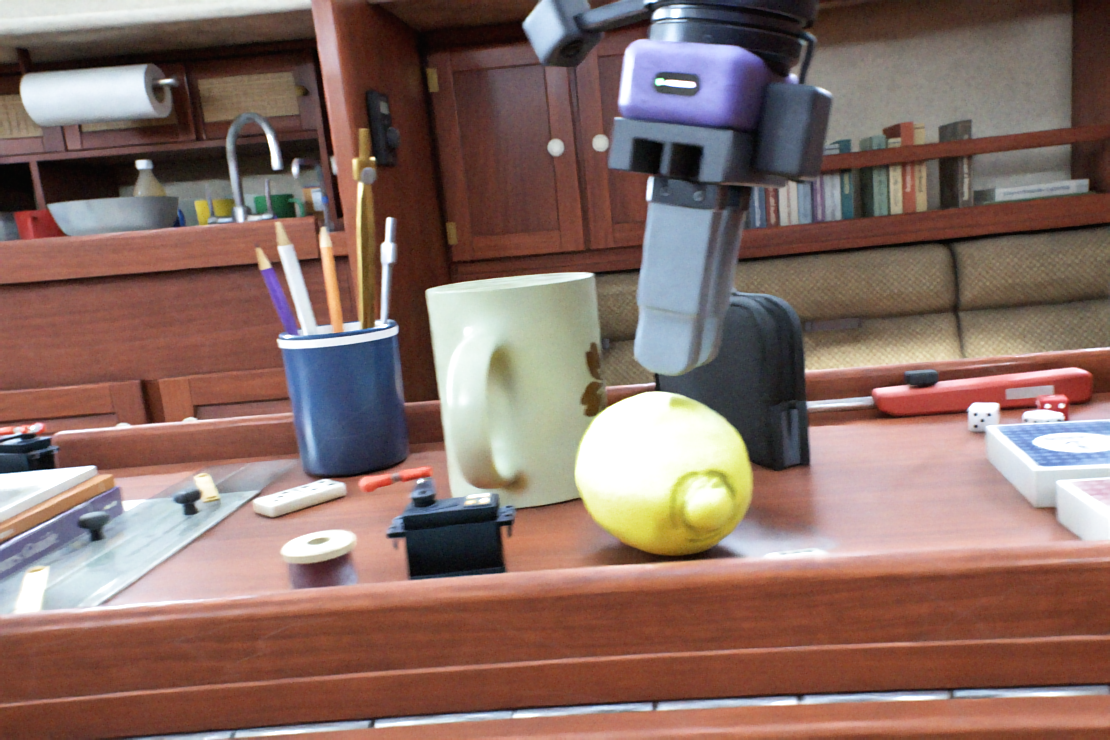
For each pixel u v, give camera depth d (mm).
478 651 355
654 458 410
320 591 360
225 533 548
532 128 1992
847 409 672
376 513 556
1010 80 2161
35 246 1548
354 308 1551
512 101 1986
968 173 1997
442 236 2033
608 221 2009
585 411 543
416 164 1872
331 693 360
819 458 582
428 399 1810
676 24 387
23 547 514
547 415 529
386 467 657
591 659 352
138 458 738
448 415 484
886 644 344
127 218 1737
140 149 2023
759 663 348
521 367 521
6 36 1773
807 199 2036
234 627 359
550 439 532
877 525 460
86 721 368
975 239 2014
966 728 326
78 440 738
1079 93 2107
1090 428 525
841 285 1970
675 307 414
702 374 616
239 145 2025
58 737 369
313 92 1981
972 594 339
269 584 460
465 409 481
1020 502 476
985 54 2158
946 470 537
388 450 654
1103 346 1940
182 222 2080
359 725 357
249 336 1570
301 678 361
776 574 343
